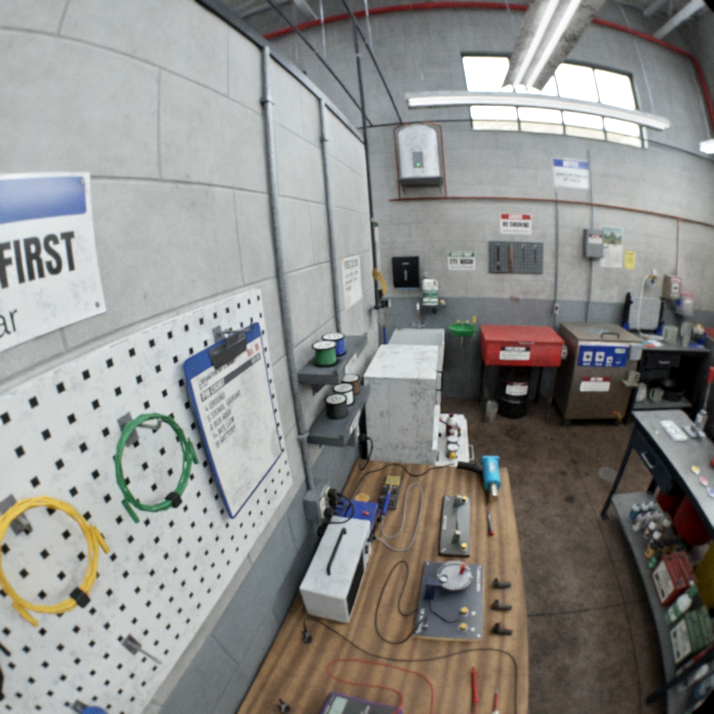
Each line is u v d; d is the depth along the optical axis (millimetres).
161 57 354
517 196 3019
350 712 490
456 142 3007
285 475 823
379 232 3568
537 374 3564
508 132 2805
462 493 1273
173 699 345
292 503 906
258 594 693
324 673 628
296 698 552
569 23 681
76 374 301
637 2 1300
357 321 1573
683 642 546
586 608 1232
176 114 423
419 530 1118
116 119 318
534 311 3358
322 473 1147
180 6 342
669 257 2611
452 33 2525
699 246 2395
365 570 972
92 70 251
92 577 242
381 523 1148
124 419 366
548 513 2029
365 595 877
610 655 881
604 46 1975
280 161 784
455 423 1815
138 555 359
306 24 2753
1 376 220
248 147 639
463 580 828
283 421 859
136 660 295
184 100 431
